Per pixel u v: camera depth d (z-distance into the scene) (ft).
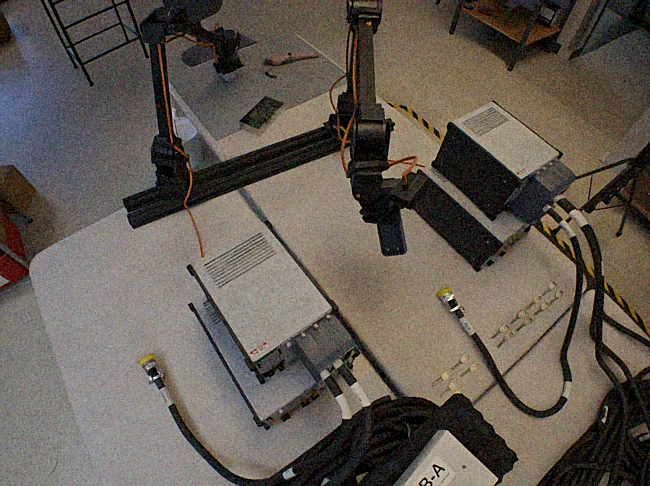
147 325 3.395
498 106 3.331
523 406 2.971
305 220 4.040
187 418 2.973
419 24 10.917
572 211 2.915
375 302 3.537
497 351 3.285
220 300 2.297
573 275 3.696
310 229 3.977
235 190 4.259
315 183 4.321
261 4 11.515
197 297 3.551
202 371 3.182
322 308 2.274
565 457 2.707
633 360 3.199
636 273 6.390
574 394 3.059
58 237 6.727
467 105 8.824
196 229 3.872
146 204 4.099
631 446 2.706
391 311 3.490
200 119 4.901
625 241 6.772
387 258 3.794
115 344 3.291
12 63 10.104
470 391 3.101
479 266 3.629
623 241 6.772
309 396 3.084
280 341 2.164
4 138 8.247
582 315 3.459
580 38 9.508
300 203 4.163
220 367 3.203
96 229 3.959
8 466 4.597
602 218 7.064
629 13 12.066
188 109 5.017
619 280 6.314
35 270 3.680
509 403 3.039
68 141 8.121
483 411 3.010
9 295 6.070
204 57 7.295
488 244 3.357
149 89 9.095
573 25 9.429
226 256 2.474
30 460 4.686
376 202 2.650
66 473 4.641
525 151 3.022
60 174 7.578
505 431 2.918
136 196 4.038
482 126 3.174
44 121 8.530
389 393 3.099
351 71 3.687
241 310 2.264
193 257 3.784
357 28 2.863
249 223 4.013
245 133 4.760
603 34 11.343
